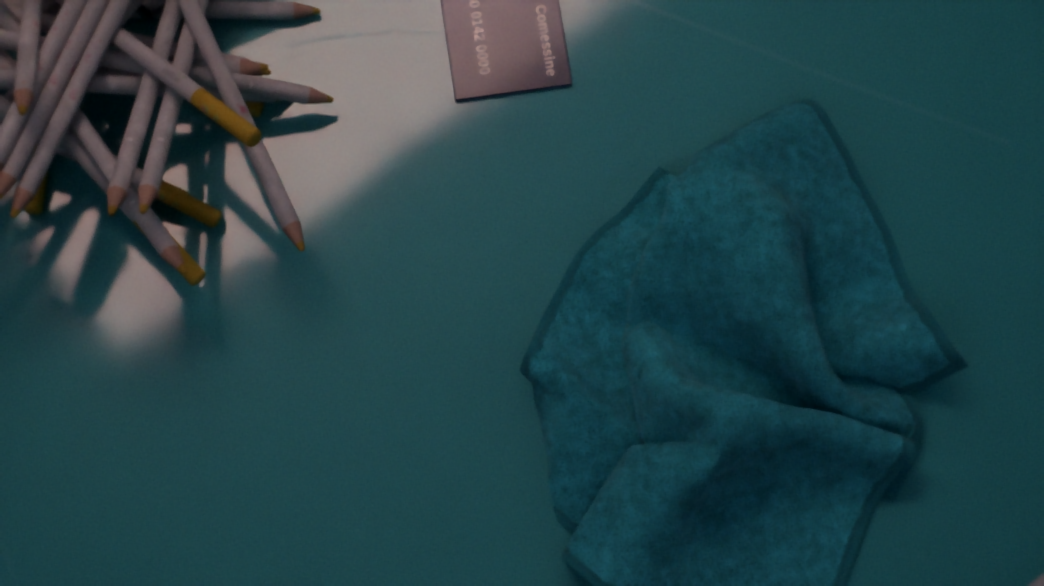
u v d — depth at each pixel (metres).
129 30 0.900
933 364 0.823
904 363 0.826
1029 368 0.842
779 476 0.814
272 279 0.861
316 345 0.851
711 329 0.831
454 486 0.831
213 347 0.852
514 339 0.850
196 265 0.826
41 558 0.824
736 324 0.821
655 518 0.797
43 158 0.803
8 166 0.794
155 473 0.835
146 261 0.865
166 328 0.855
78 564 0.823
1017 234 0.861
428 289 0.858
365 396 0.844
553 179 0.873
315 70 0.892
